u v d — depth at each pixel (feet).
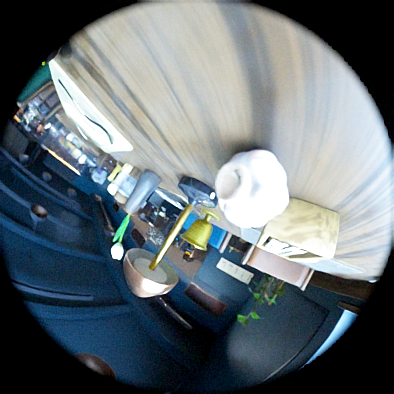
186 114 0.240
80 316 1.740
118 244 0.739
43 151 7.723
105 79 0.183
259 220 0.190
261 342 1.127
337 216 0.169
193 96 0.184
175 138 0.357
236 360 0.999
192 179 0.574
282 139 0.165
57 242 4.173
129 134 0.496
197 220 1.121
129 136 0.519
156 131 0.369
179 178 0.713
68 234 6.281
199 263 8.527
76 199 12.944
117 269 6.800
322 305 0.609
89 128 0.654
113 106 0.316
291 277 1.148
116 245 0.724
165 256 9.993
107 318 2.883
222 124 0.219
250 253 1.610
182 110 0.233
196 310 6.392
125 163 1.348
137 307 4.526
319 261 0.511
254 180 0.181
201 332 4.964
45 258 2.626
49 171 10.213
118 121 0.417
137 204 0.885
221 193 0.235
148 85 0.189
